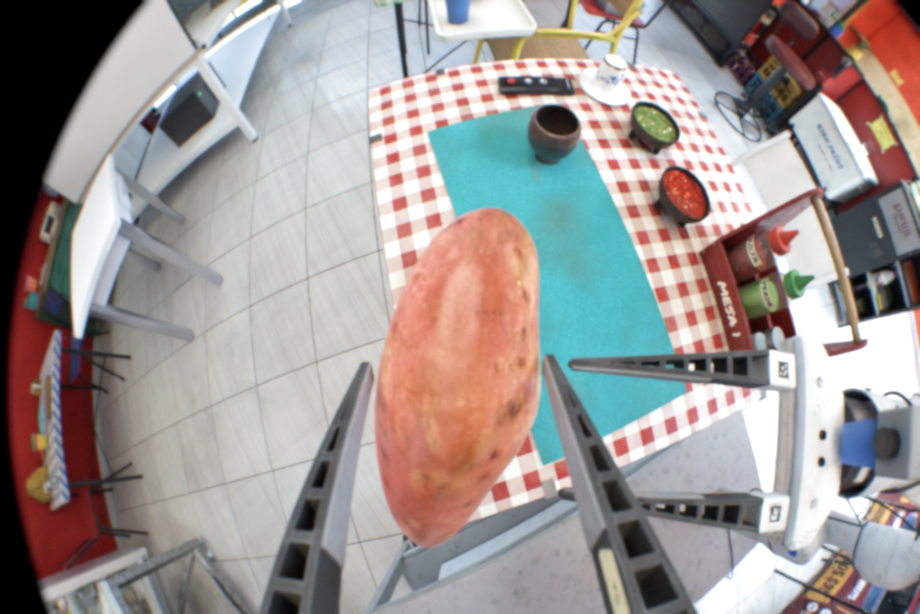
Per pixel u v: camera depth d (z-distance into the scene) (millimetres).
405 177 466
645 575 79
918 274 845
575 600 650
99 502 648
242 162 1082
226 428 1045
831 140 1006
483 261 118
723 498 148
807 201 312
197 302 1033
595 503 89
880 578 209
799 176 561
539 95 506
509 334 124
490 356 120
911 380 1853
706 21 1344
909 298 855
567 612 647
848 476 125
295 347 1113
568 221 493
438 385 116
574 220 495
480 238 118
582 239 495
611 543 79
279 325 1105
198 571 954
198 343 1031
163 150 759
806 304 1476
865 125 802
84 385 639
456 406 119
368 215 1174
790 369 147
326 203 1150
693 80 1480
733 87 1552
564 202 494
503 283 121
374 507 1129
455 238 118
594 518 89
